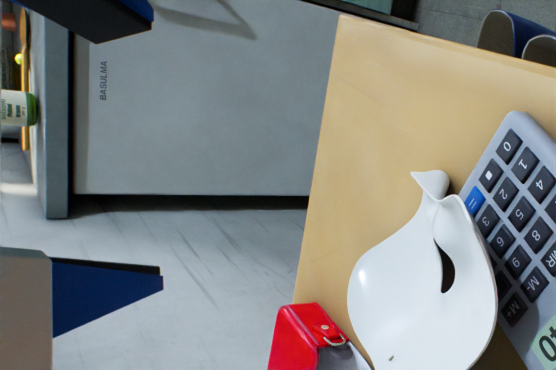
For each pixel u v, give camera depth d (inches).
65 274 3.24
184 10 43.70
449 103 14.32
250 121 50.90
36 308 2.83
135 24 4.45
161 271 39.82
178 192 49.28
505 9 50.09
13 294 2.73
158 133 46.18
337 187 18.73
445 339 13.05
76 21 4.32
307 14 50.26
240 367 31.81
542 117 12.09
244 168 52.40
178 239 45.37
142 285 3.98
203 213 51.81
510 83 12.73
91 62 41.12
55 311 3.13
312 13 50.52
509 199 12.08
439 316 13.84
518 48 31.50
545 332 11.43
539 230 11.42
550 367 11.34
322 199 19.54
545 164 11.40
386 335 15.07
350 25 17.62
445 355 12.63
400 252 15.90
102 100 42.58
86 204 47.26
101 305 3.52
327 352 19.58
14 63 53.10
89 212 45.95
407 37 15.48
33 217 42.66
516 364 13.03
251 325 36.17
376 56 16.64
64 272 3.23
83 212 45.67
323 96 54.69
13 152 54.28
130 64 42.81
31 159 48.41
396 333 14.92
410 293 15.35
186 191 49.71
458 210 12.21
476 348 11.74
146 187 47.32
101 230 43.46
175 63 44.84
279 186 55.61
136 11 4.41
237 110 49.70
